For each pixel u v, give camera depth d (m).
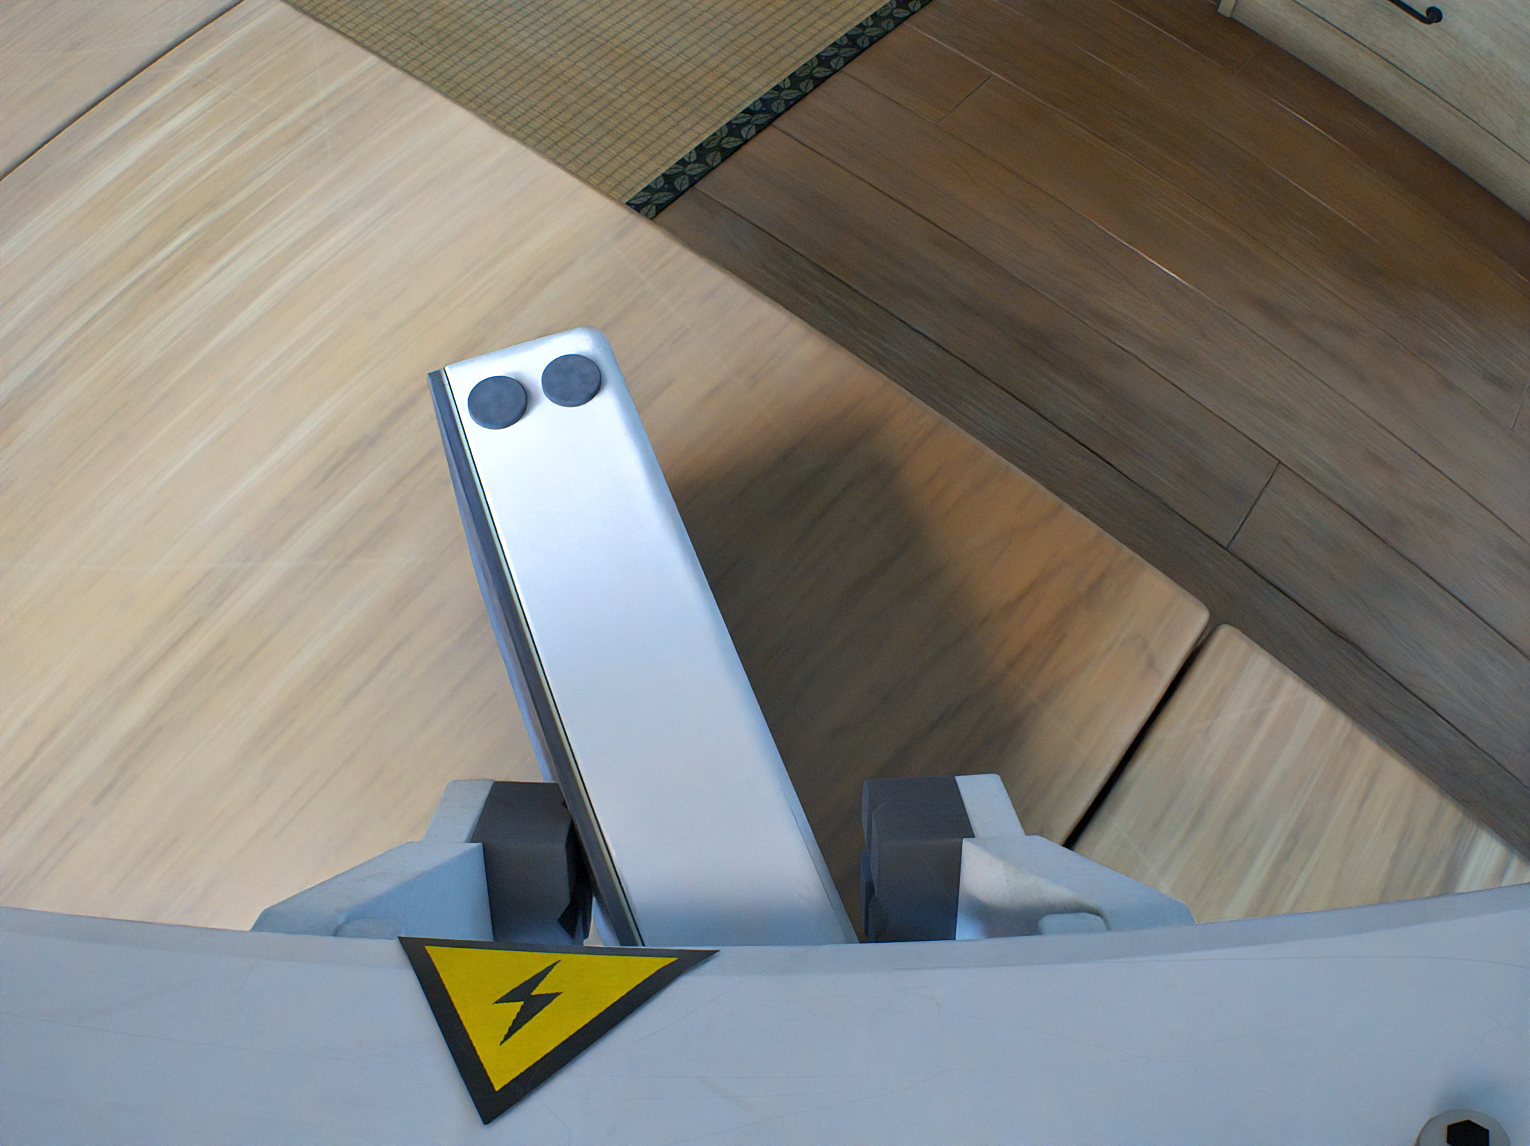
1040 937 0.089
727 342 0.222
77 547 0.194
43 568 0.192
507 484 0.142
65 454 0.202
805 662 0.196
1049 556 0.208
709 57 1.280
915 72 1.301
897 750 0.191
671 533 0.141
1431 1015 0.074
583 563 0.138
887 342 1.128
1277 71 1.379
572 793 0.127
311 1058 0.073
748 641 0.197
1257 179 1.281
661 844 0.125
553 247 0.229
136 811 0.176
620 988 0.082
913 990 0.082
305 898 0.107
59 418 0.205
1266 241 1.237
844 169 1.225
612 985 0.082
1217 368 1.151
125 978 0.079
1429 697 1.013
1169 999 0.079
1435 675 1.023
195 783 0.179
